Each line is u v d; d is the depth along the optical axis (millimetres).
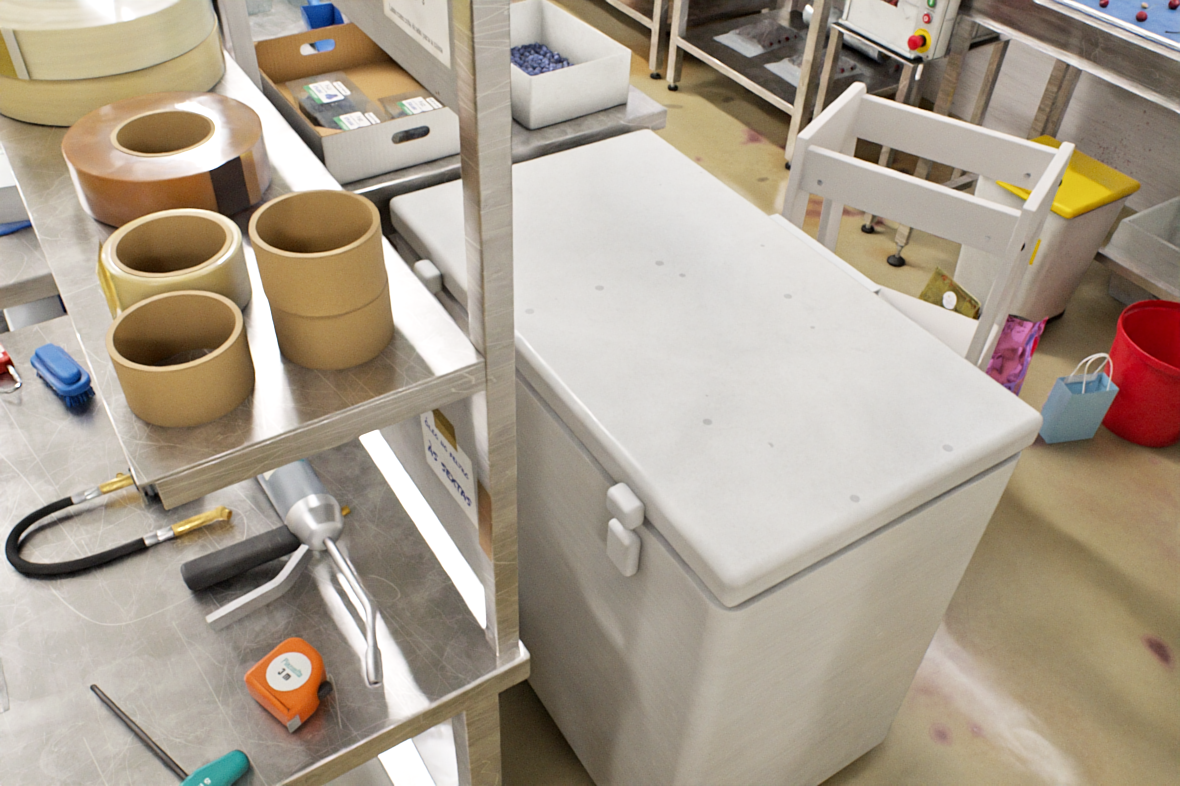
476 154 592
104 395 657
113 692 913
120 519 1065
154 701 907
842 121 1827
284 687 885
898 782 1781
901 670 1582
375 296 667
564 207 1588
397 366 690
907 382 1298
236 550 1001
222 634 963
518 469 1496
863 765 1803
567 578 1476
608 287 1430
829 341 1356
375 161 1600
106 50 885
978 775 1797
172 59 935
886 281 2948
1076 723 1882
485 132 585
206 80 983
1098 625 2053
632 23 4339
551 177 1656
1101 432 2491
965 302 2546
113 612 977
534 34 1998
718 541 1086
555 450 1342
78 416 1179
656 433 1209
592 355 1315
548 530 1475
